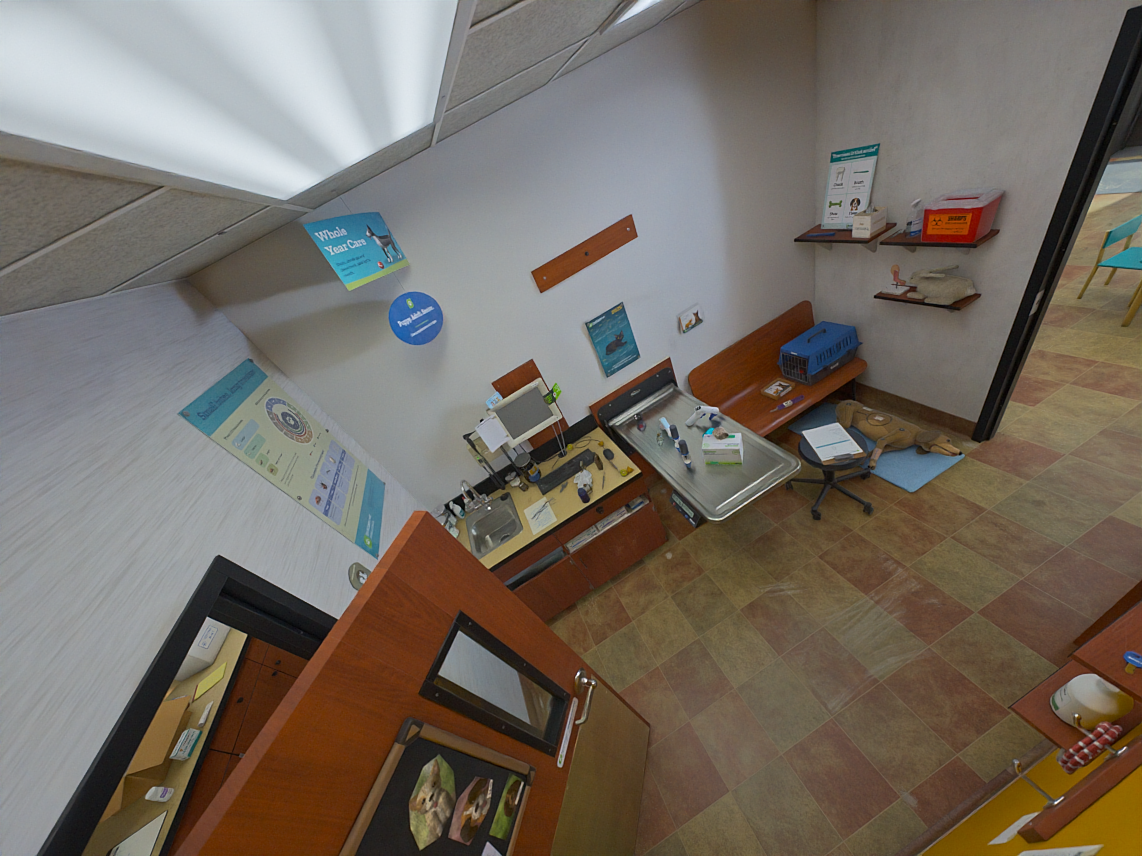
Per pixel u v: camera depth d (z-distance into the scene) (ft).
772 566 7.719
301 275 5.534
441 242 5.980
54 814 1.803
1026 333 6.309
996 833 2.693
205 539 3.267
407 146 4.553
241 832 1.704
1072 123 4.738
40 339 2.960
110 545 2.615
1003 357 6.675
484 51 2.817
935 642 5.894
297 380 6.169
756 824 5.272
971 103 5.393
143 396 3.502
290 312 5.699
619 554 8.285
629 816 5.470
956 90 5.453
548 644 4.002
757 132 6.979
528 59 3.680
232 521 3.615
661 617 7.873
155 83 1.275
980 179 5.735
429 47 2.131
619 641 7.861
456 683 5.524
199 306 5.023
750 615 7.224
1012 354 6.537
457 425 7.596
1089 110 4.580
